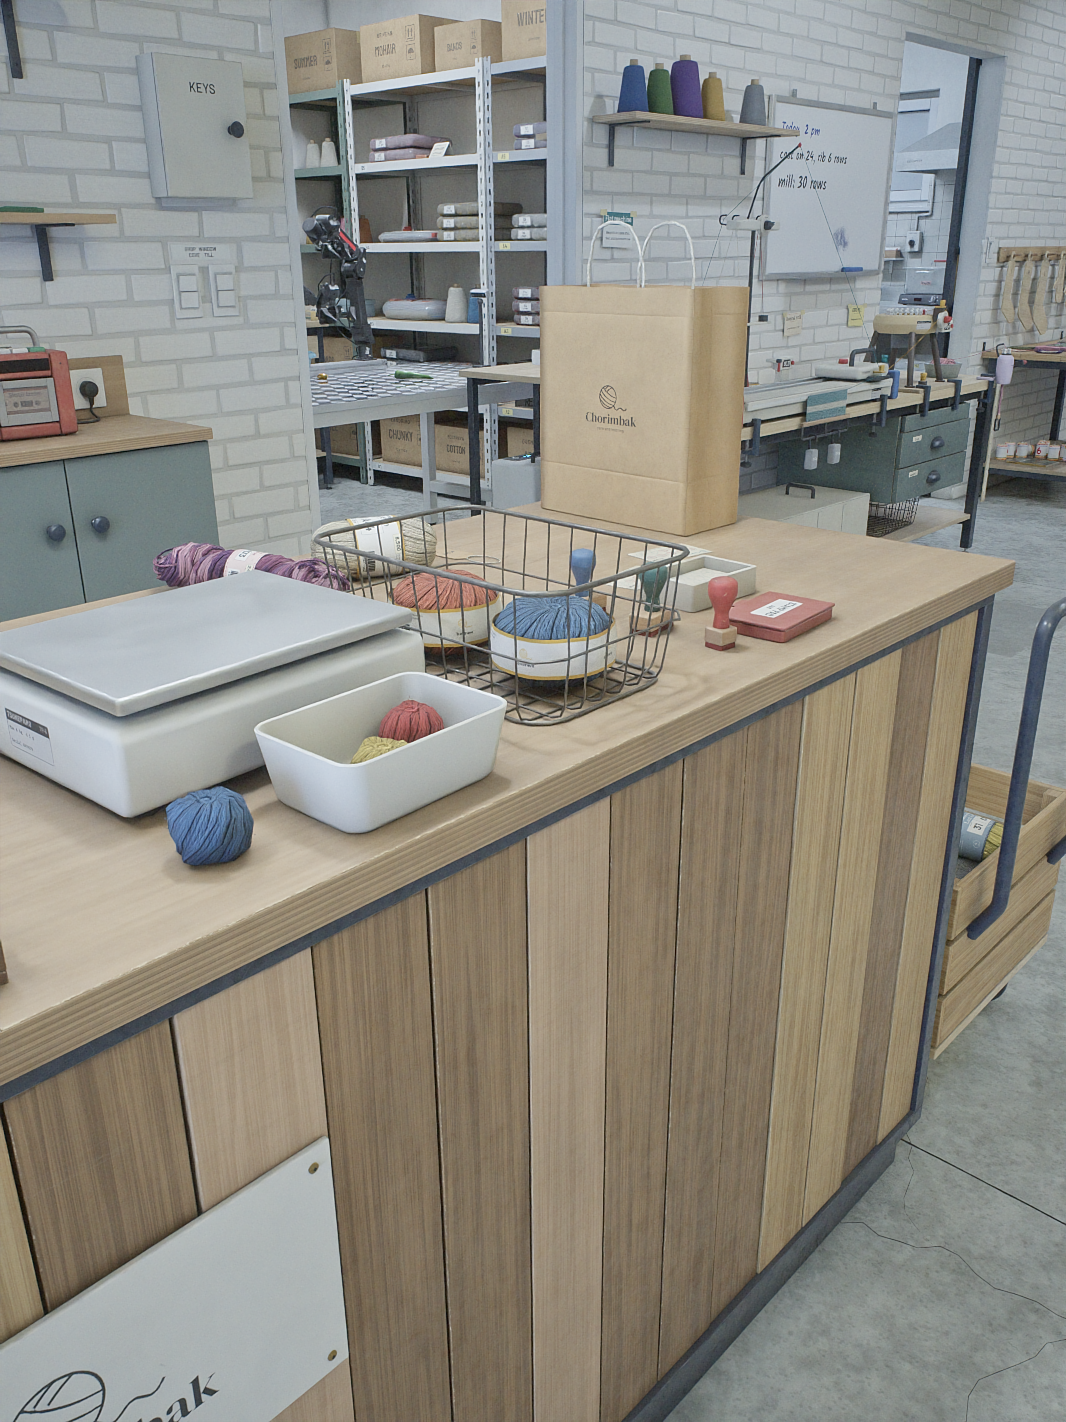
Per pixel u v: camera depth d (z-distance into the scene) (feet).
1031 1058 6.277
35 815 2.523
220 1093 2.291
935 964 5.122
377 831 2.440
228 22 8.657
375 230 21.897
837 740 3.910
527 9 16.546
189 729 2.487
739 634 3.659
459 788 2.605
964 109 18.093
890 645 3.975
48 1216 2.075
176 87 8.238
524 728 2.957
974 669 4.618
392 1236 2.819
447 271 20.912
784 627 3.550
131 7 8.123
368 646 2.876
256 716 2.619
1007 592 14.686
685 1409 4.399
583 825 2.969
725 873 3.578
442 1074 2.801
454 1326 3.107
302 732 2.611
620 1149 3.528
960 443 15.145
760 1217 4.478
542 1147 3.203
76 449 7.412
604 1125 3.435
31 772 2.733
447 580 3.460
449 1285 3.043
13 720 2.645
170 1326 2.318
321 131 21.726
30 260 8.053
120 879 2.262
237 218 9.098
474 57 17.572
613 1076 3.391
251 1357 2.514
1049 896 6.404
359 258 15.986
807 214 14.677
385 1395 2.960
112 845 2.393
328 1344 2.695
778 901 3.904
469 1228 3.044
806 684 3.487
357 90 19.149
